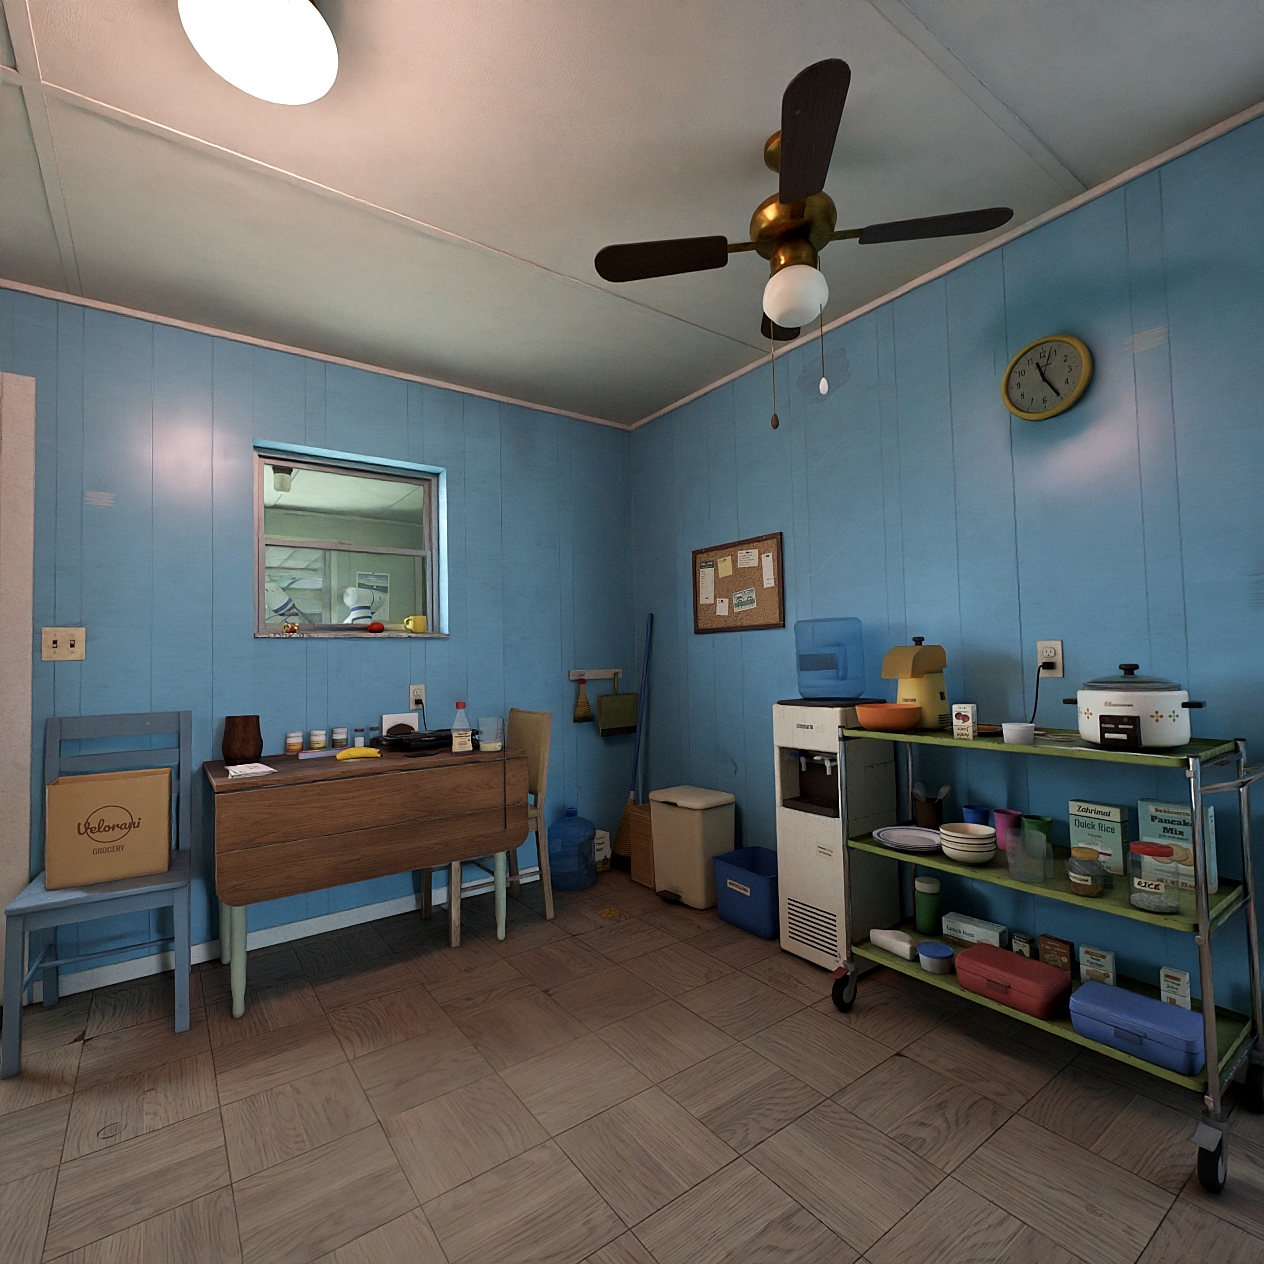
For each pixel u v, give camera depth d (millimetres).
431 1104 1635
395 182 1817
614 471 3695
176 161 1723
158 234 2010
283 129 1628
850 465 2581
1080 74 1527
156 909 2390
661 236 2077
